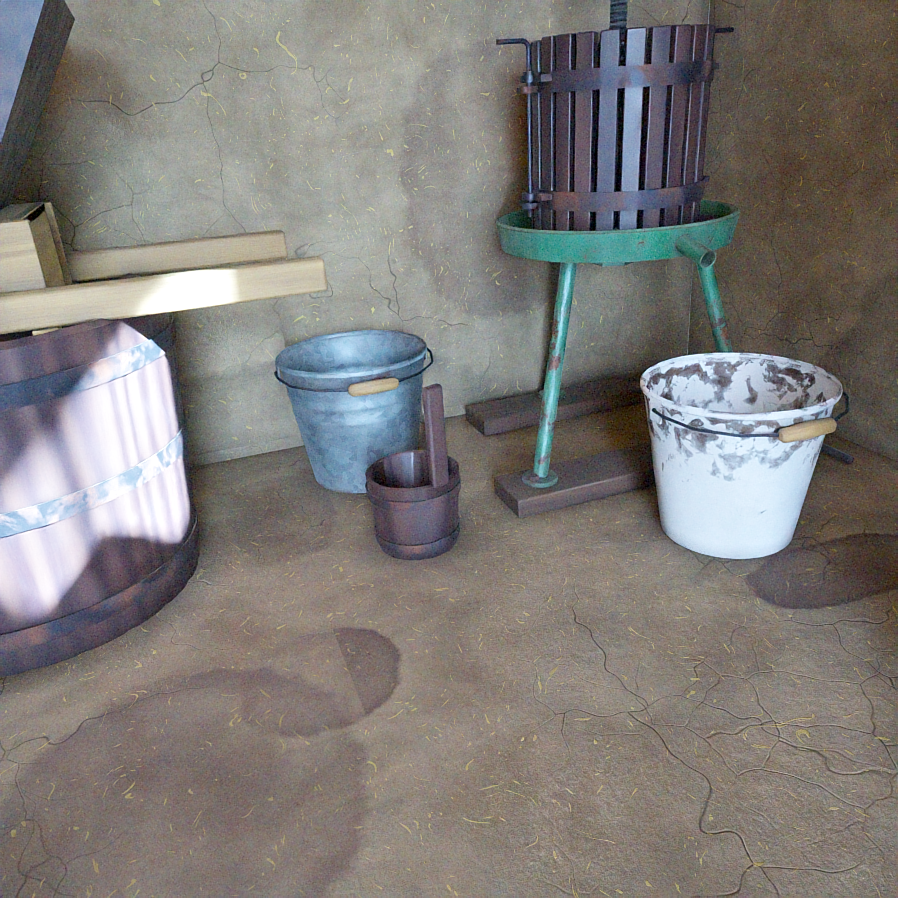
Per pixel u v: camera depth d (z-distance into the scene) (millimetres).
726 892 705
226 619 1137
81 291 964
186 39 1385
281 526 1386
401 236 1640
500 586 1168
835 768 823
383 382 1358
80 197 1413
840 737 861
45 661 1062
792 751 847
